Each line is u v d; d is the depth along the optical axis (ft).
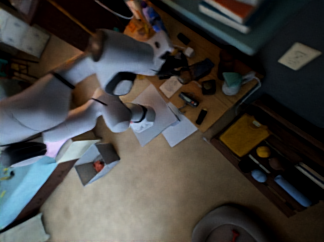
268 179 2.634
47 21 3.715
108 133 6.667
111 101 1.882
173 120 2.758
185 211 4.884
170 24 2.751
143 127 3.020
